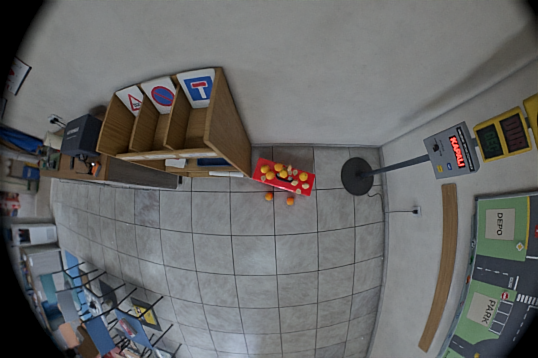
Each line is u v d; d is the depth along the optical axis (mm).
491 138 244
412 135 1048
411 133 1057
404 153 1159
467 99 497
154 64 373
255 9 276
